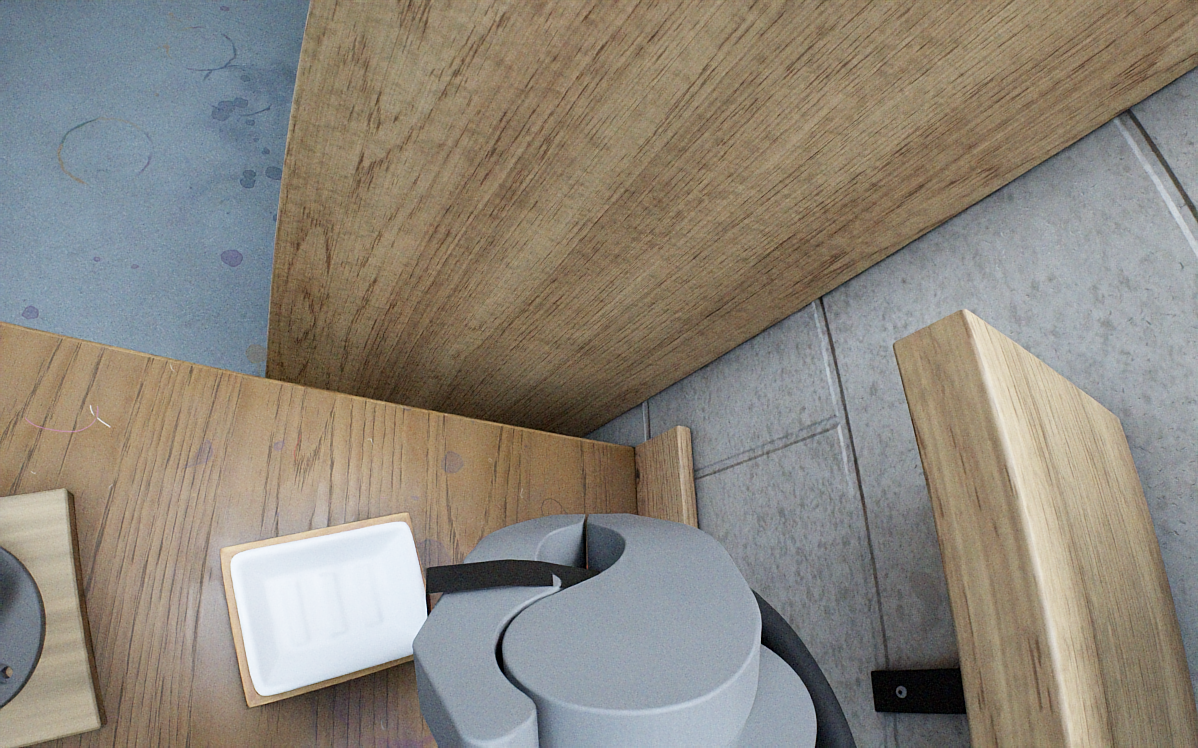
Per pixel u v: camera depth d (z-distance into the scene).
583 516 0.180
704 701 0.072
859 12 0.200
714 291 0.391
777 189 0.297
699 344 0.463
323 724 0.321
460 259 0.350
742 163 0.280
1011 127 0.248
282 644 0.310
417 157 0.270
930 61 0.218
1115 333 0.228
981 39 0.205
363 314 0.405
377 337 0.438
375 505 0.396
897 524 0.314
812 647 0.344
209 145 1.299
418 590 0.345
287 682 0.283
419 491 0.418
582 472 0.505
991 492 0.117
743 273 0.371
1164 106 0.214
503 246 0.340
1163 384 0.206
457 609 0.099
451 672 0.078
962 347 0.130
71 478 0.291
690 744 0.072
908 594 0.297
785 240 0.339
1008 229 0.285
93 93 1.156
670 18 0.206
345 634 0.332
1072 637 0.103
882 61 0.220
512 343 0.454
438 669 0.079
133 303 1.077
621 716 0.069
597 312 0.414
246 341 1.196
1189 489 0.189
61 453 0.292
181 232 1.189
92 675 0.252
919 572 0.294
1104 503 0.153
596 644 0.087
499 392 0.544
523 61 0.223
